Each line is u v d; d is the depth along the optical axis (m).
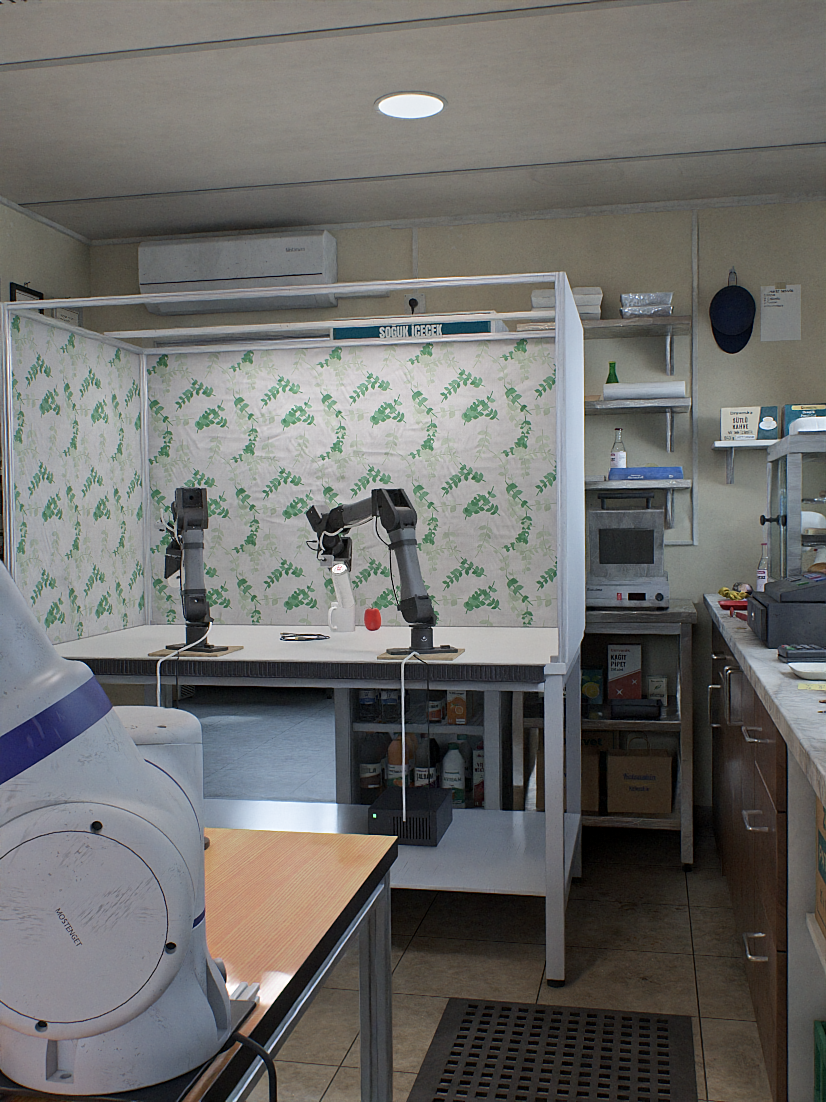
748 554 4.368
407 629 3.802
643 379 4.426
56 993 0.725
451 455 3.847
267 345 3.947
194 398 4.024
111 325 4.885
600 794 4.202
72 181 4.026
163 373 4.044
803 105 3.361
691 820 3.854
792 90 3.241
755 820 2.488
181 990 0.940
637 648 4.191
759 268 4.321
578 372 3.437
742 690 2.830
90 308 4.898
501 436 3.811
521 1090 2.407
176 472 4.048
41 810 0.726
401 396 3.874
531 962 3.097
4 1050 0.925
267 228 4.701
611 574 4.197
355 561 3.928
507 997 2.874
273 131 3.532
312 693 7.929
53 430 3.447
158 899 0.733
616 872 3.870
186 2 2.646
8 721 0.730
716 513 4.387
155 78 3.098
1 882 0.717
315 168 3.910
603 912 3.481
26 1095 0.903
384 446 3.893
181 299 3.054
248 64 3.010
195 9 2.683
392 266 4.618
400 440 3.881
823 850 1.933
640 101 3.313
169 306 4.683
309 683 3.032
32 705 0.741
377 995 1.668
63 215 4.471
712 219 4.350
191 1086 0.911
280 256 4.508
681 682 3.844
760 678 2.115
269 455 3.976
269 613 3.998
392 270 4.619
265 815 3.772
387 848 1.643
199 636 3.177
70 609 3.545
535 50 2.942
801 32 2.851
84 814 0.726
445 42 2.886
